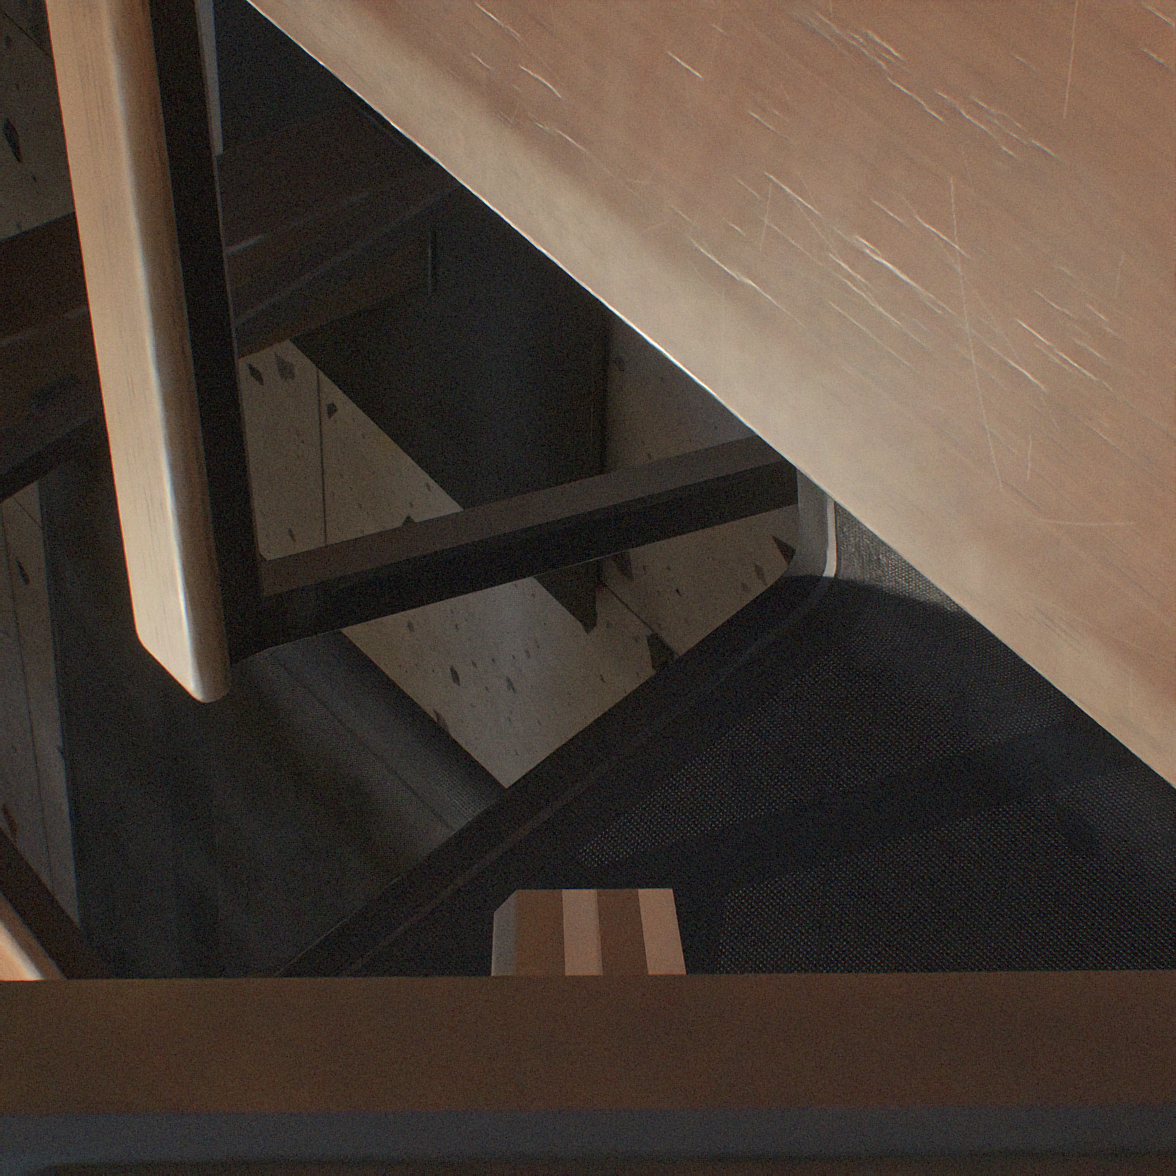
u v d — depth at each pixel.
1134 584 0.448
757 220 0.489
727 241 0.498
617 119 0.510
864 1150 0.214
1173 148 0.405
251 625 1.056
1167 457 0.431
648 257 0.519
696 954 1.081
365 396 2.409
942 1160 0.213
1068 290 0.434
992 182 0.438
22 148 2.826
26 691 3.428
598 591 2.275
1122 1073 0.220
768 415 0.509
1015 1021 0.228
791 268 0.487
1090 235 0.426
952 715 1.113
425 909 1.113
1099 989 0.233
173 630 1.039
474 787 1.494
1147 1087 0.218
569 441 2.177
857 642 1.139
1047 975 0.235
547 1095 0.217
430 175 1.713
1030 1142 0.214
